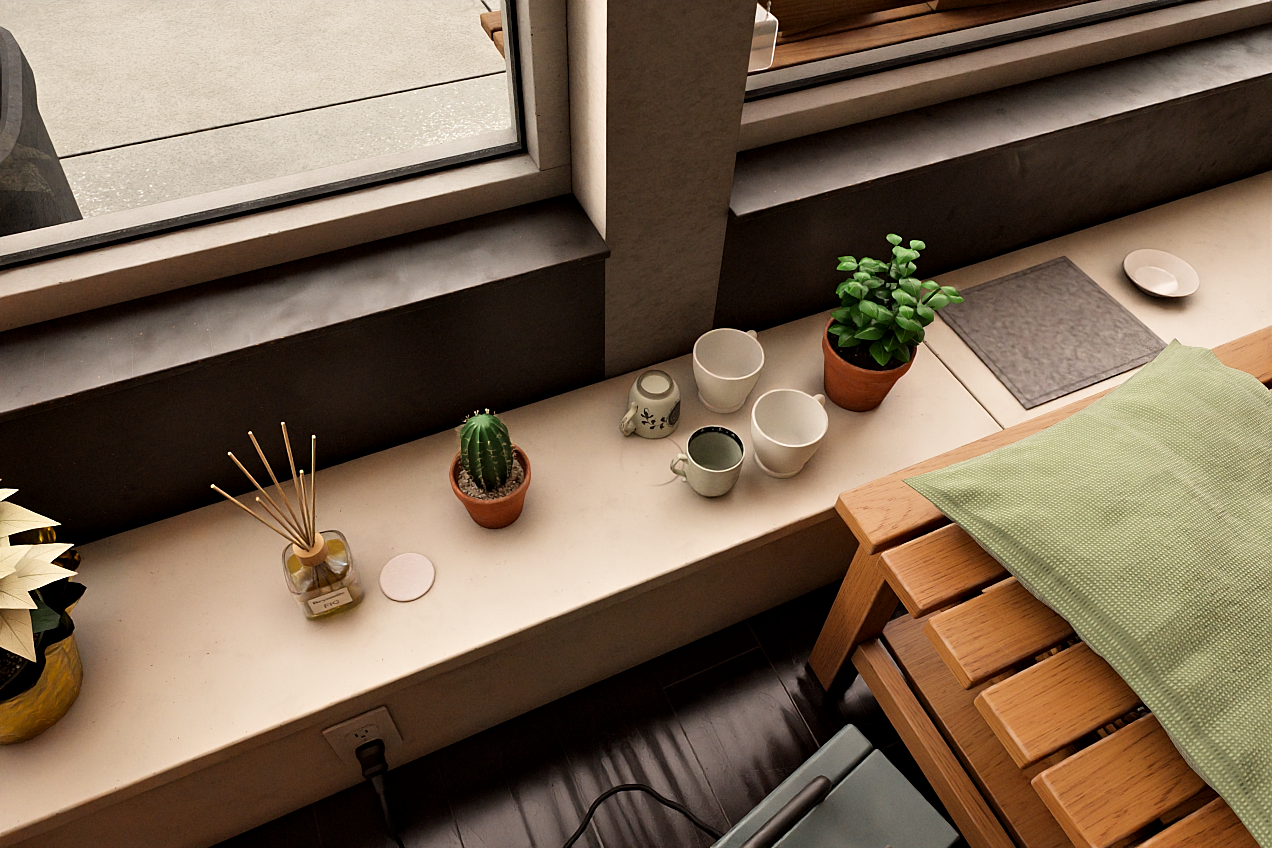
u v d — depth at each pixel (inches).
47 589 33.00
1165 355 36.56
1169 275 51.93
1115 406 32.95
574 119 37.31
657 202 38.15
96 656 34.88
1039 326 48.94
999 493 30.81
